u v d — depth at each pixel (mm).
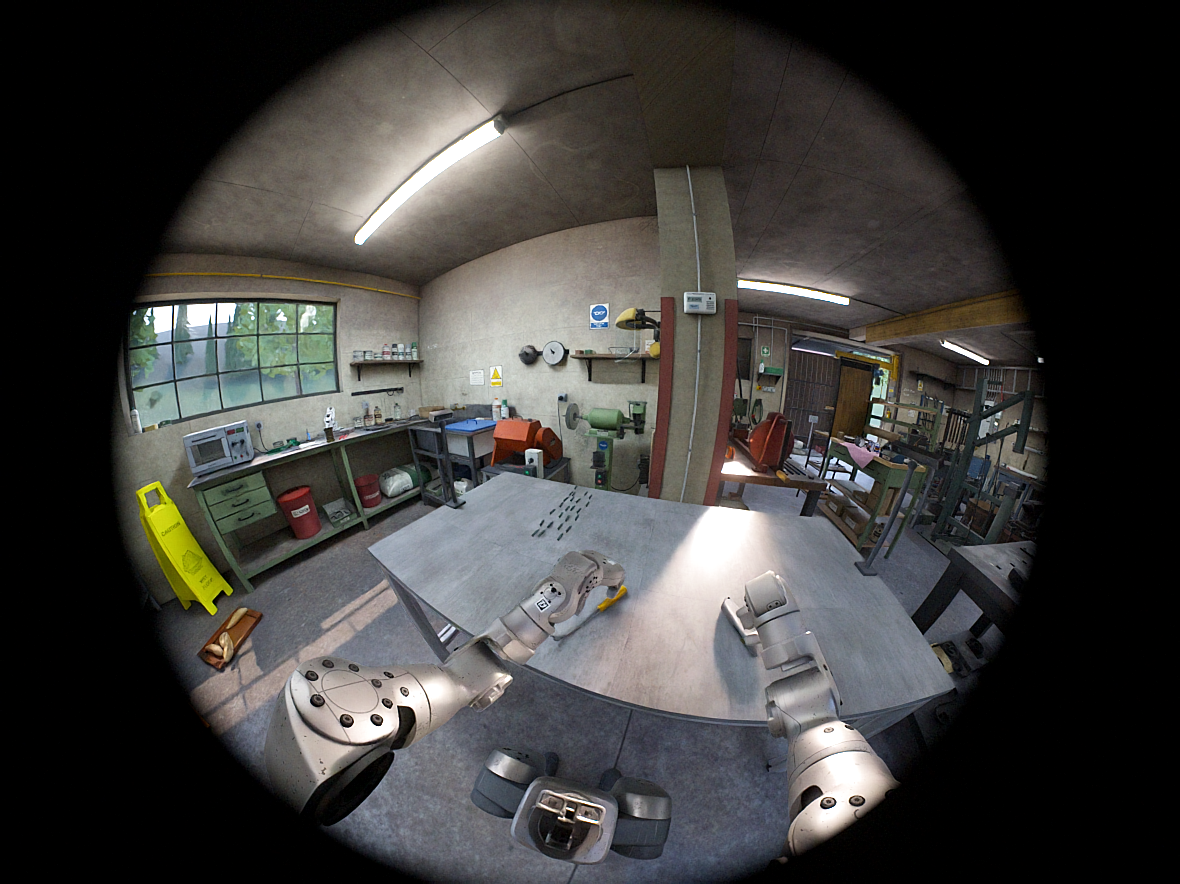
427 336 2368
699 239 661
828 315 2143
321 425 1528
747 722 171
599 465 1503
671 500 986
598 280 1559
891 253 599
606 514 813
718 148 418
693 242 674
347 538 1459
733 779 250
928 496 1028
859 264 927
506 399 2037
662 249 727
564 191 1049
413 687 98
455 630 786
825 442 3954
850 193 420
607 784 316
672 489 972
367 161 454
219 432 544
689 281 731
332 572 1074
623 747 461
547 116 481
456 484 1939
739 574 487
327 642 617
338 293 1395
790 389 4084
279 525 1116
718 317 731
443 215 1122
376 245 1216
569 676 288
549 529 722
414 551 556
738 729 434
